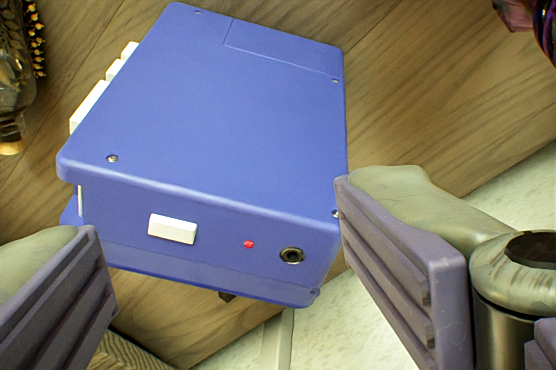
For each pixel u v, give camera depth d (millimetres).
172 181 142
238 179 151
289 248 151
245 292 168
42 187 328
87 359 62
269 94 194
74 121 160
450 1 230
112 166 141
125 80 175
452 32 239
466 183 298
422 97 263
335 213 151
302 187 156
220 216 146
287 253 155
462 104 264
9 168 320
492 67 249
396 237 50
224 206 143
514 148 279
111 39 256
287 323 424
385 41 244
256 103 186
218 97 183
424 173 69
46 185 327
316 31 244
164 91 176
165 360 460
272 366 391
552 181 300
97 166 139
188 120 167
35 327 51
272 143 169
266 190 150
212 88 186
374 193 63
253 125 175
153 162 146
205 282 166
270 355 402
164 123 162
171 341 438
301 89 204
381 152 288
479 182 296
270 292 167
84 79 272
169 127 161
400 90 261
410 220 52
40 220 349
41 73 269
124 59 200
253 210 143
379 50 248
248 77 200
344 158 174
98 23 250
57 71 270
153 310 410
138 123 159
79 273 64
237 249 154
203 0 239
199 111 173
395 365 314
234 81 195
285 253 153
